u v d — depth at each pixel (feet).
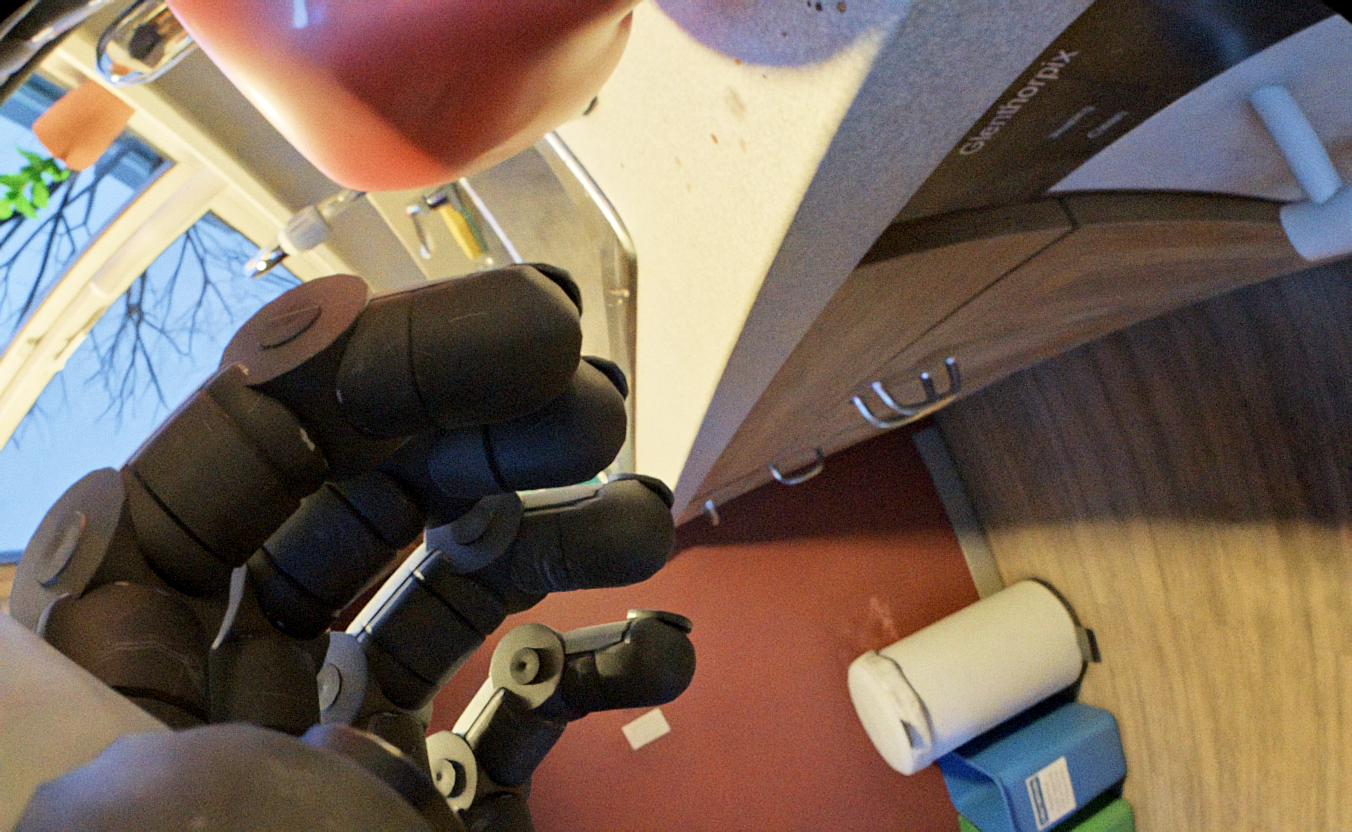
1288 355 1.215
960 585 5.168
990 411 3.696
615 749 5.614
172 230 0.951
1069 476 3.340
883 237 0.541
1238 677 2.722
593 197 0.504
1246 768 2.968
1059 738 4.488
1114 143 0.267
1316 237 0.174
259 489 0.206
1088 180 0.367
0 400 1.138
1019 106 0.211
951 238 0.536
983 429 3.933
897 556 5.049
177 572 0.201
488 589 0.400
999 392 3.443
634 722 5.510
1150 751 4.069
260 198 1.066
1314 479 1.492
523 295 0.188
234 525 0.209
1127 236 0.547
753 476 3.242
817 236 0.321
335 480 0.253
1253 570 2.205
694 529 4.890
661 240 0.478
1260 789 2.890
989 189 0.380
